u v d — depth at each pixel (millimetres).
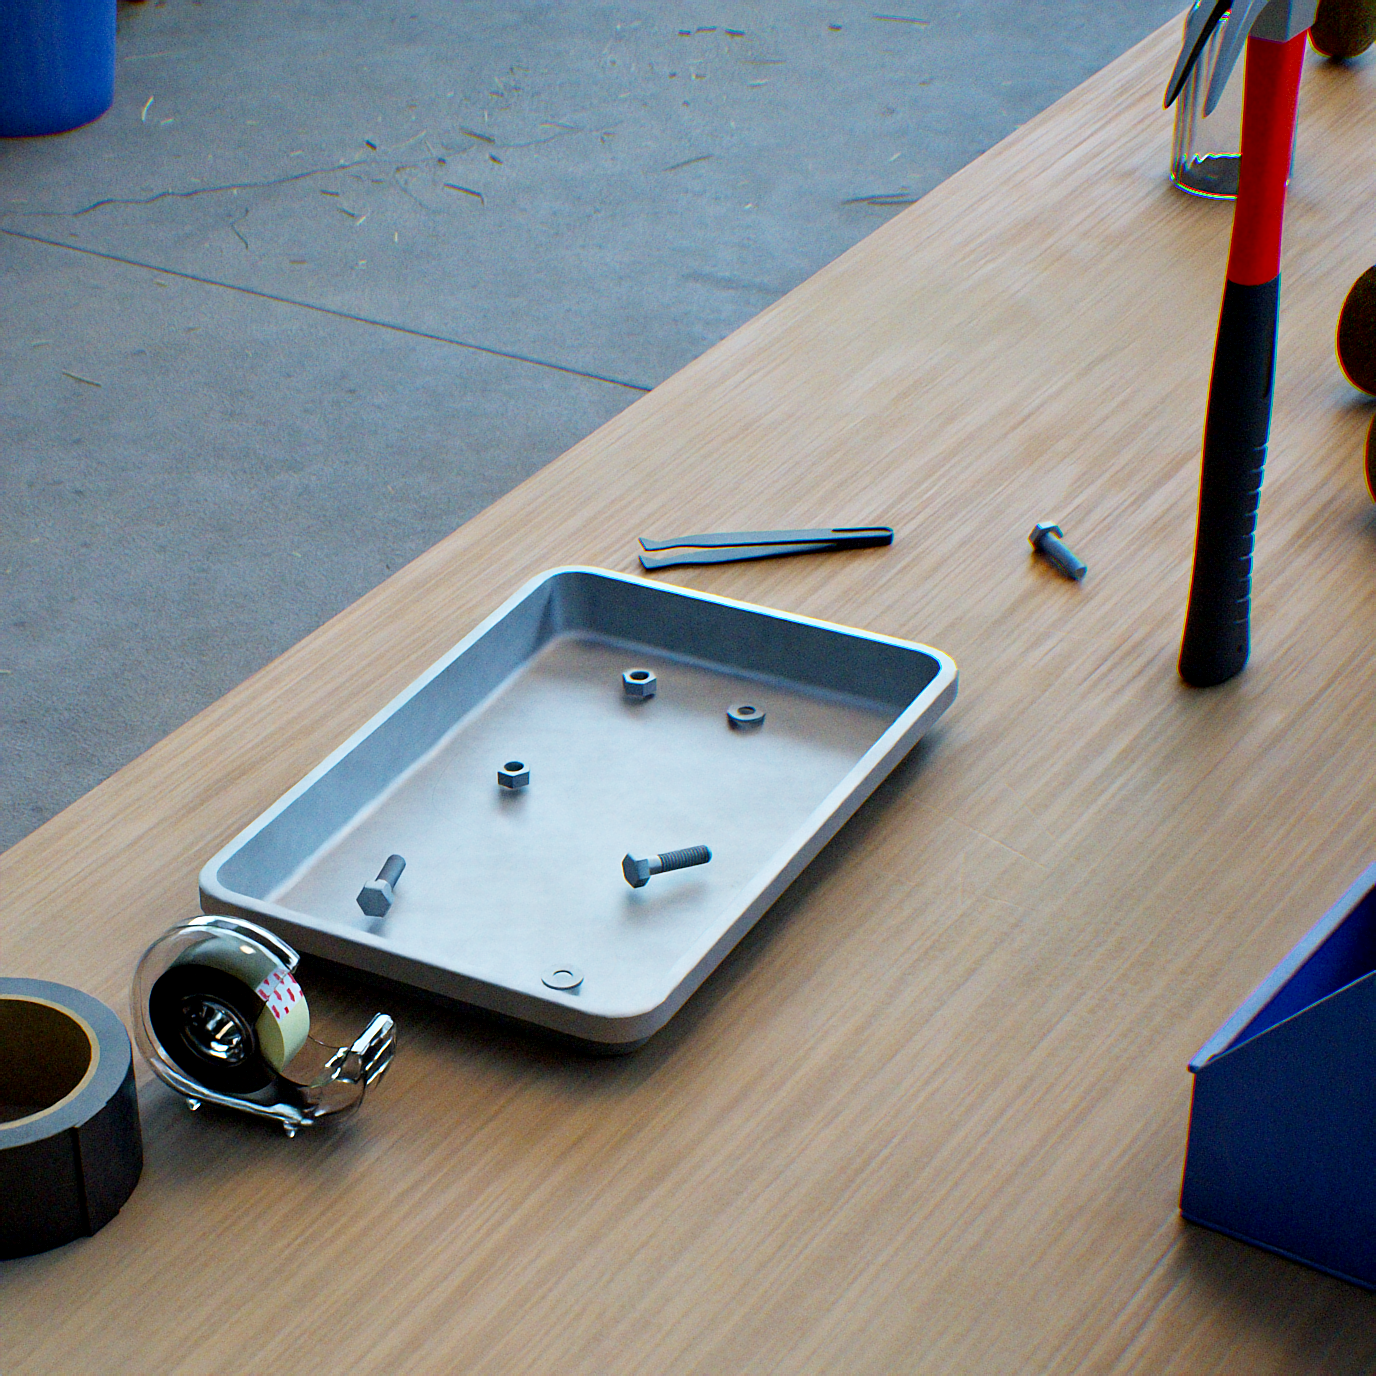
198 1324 1127
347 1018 1268
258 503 3494
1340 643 1458
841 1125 1197
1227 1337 1094
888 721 1422
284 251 4041
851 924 1301
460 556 1568
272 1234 1164
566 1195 1173
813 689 1444
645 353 3746
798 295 1791
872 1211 1157
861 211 4046
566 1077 1230
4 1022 1213
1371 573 1508
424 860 1353
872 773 1340
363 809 1382
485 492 3487
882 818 1362
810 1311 1115
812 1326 1109
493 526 1591
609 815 1373
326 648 1503
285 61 4586
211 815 1392
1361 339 1625
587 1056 1239
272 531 3441
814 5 4655
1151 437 1631
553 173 4199
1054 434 1639
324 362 3773
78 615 3315
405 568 1562
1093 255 1814
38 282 4004
